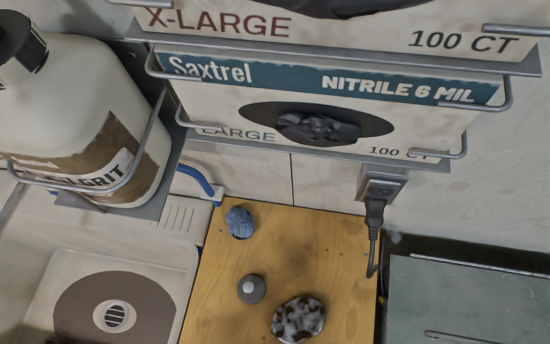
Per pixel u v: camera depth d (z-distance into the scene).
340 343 0.624
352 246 0.694
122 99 0.346
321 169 0.557
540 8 0.169
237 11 0.203
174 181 0.742
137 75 0.399
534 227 0.620
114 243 0.888
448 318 0.624
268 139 0.338
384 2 0.168
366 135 0.300
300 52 0.216
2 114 0.285
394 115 0.267
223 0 0.198
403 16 0.186
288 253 0.697
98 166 0.340
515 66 0.201
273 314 0.651
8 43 0.265
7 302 0.961
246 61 0.241
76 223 0.797
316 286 0.667
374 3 0.168
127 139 0.364
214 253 0.707
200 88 0.280
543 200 0.518
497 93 0.333
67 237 0.933
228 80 0.264
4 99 0.281
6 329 0.967
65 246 1.071
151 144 0.415
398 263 0.669
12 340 0.989
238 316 0.654
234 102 0.290
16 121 0.285
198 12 0.209
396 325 0.624
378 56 0.211
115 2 0.201
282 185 0.652
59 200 0.457
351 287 0.662
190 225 0.777
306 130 0.283
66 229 0.842
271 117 0.301
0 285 0.935
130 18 0.329
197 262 0.742
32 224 0.863
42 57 0.282
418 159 0.322
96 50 0.319
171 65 0.260
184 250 0.810
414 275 0.658
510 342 0.602
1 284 0.938
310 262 0.687
